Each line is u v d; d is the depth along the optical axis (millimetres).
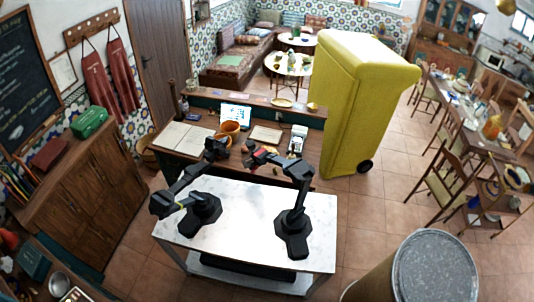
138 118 2287
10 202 856
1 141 811
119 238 1705
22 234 817
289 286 1515
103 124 1434
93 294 724
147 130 2488
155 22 2128
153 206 877
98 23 1405
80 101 1478
